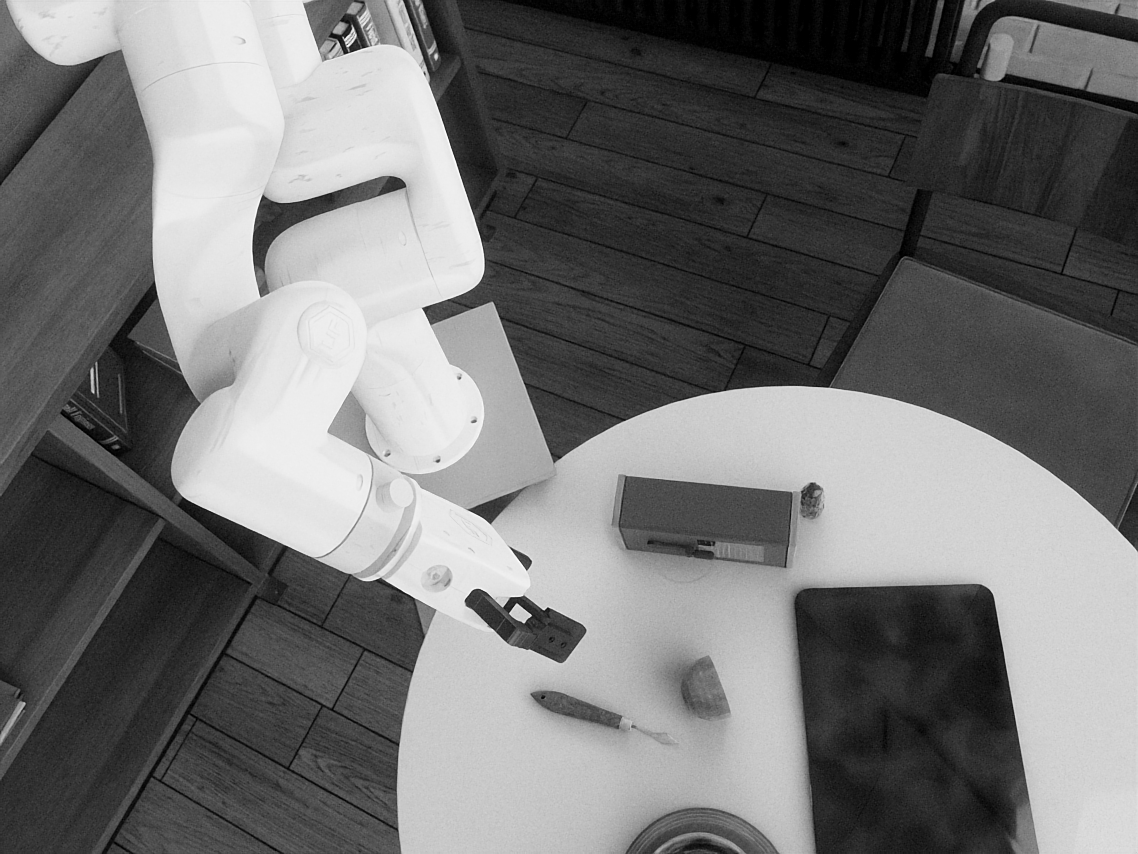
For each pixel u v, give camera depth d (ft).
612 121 7.285
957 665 2.949
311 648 5.899
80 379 4.144
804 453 3.341
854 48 6.483
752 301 6.443
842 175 6.756
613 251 6.785
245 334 2.065
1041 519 3.121
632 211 6.907
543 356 6.514
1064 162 3.904
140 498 4.730
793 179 6.806
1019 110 3.821
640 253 6.745
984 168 4.088
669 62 7.446
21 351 4.157
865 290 6.347
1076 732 2.845
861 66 6.481
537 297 6.722
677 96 7.289
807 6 6.490
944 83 3.844
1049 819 2.762
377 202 2.674
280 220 5.659
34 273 4.335
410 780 3.083
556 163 7.199
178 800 5.635
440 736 3.127
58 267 4.328
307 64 2.577
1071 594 3.010
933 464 3.253
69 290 4.261
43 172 4.598
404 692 5.696
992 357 4.345
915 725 2.896
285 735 5.698
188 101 2.026
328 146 2.560
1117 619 2.958
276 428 1.997
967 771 2.822
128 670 5.722
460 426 3.445
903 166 6.709
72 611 4.797
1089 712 2.862
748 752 2.962
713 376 6.254
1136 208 3.877
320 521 2.074
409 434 3.301
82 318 4.182
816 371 6.156
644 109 7.286
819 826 2.822
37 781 5.522
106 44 2.154
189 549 5.789
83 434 4.276
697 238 6.723
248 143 2.115
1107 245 6.212
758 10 6.673
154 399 5.260
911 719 2.905
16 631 4.798
